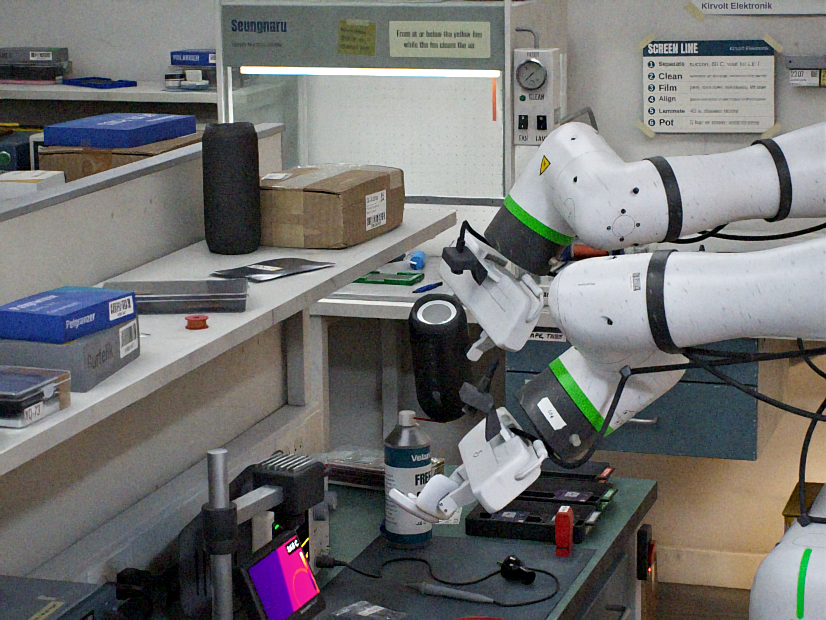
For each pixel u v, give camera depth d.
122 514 2.819
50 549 2.645
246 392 3.245
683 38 4.848
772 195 2.631
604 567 2.921
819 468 4.947
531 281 2.731
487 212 4.971
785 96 4.803
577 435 2.346
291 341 3.365
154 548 2.815
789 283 2.141
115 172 2.801
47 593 2.193
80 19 5.299
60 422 2.033
